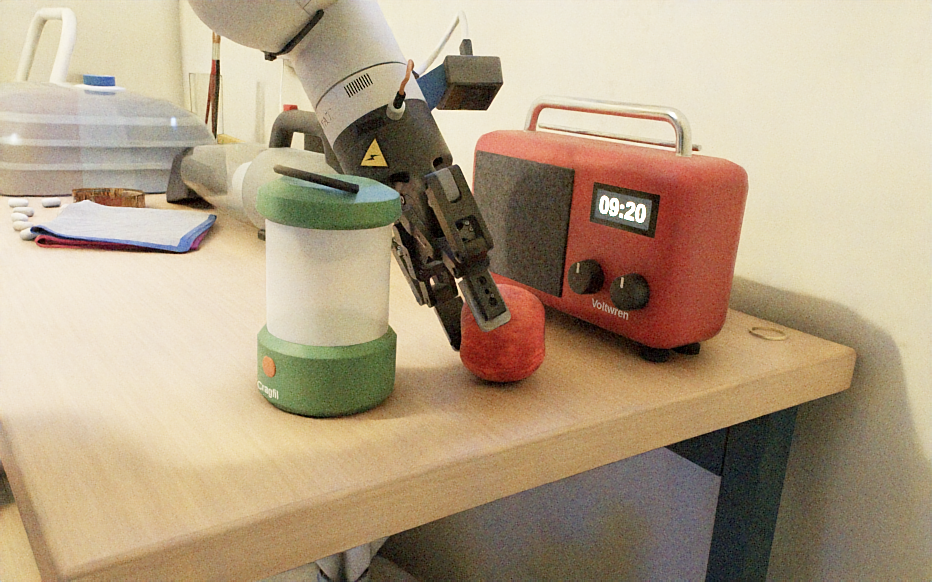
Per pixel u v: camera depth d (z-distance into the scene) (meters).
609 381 0.583
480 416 0.511
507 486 0.485
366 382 0.497
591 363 0.616
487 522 1.214
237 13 0.491
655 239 0.591
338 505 0.415
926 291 0.661
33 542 0.403
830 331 0.731
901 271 0.675
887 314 0.688
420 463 0.448
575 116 0.959
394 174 0.545
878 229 0.686
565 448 0.506
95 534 0.369
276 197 0.463
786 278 0.759
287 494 0.409
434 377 0.569
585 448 0.518
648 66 0.862
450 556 1.314
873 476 0.716
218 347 0.600
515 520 1.155
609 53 0.905
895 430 0.695
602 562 1.015
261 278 0.785
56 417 0.478
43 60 1.944
